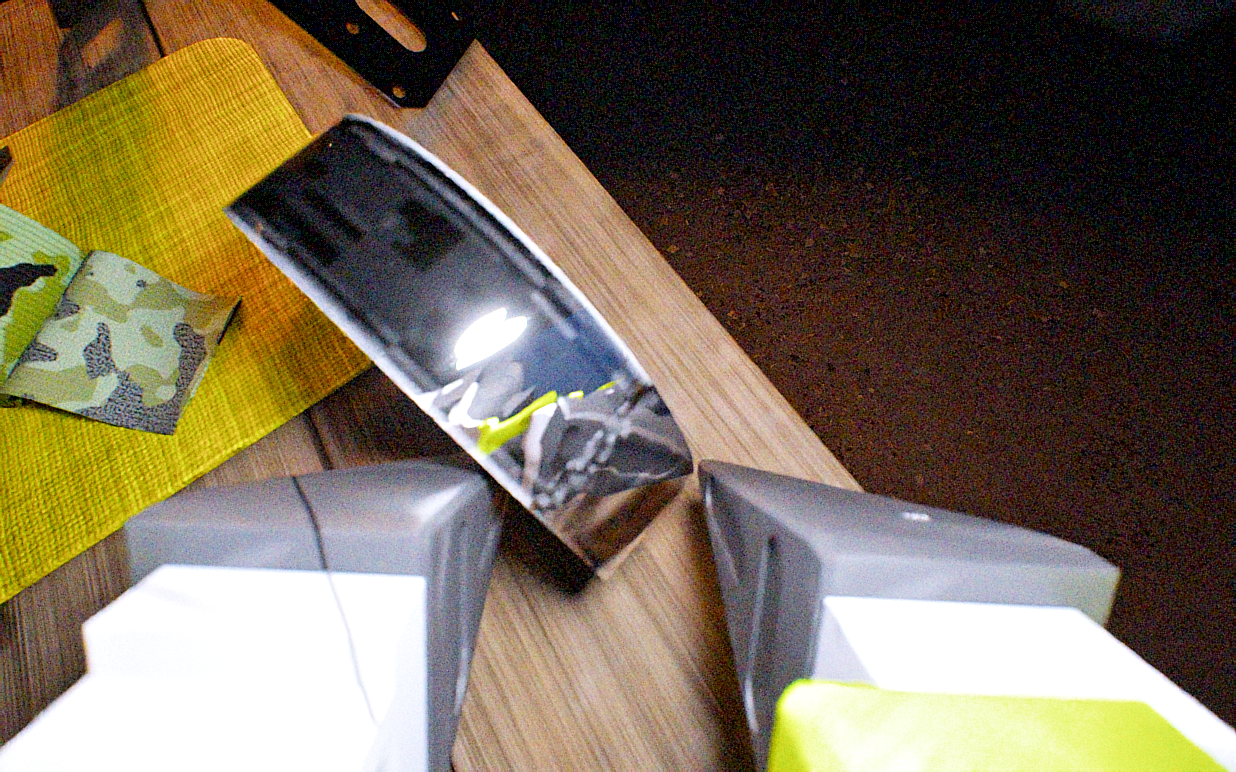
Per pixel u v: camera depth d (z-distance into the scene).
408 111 0.232
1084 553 0.053
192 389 0.180
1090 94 1.204
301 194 0.080
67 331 0.172
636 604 0.145
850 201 1.157
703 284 1.114
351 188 0.078
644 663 0.139
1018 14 1.325
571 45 1.456
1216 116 1.144
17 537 0.169
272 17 0.271
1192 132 1.135
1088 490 0.881
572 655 0.141
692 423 0.163
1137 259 1.034
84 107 0.254
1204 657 0.776
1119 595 0.818
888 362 1.004
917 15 1.361
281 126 0.233
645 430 0.086
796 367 1.018
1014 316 1.014
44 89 0.267
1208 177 1.088
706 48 1.395
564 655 0.142
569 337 0.077
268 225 0.078
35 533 0.169
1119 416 0.922
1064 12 1.285
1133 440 0.904
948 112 1.226
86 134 0.245
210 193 0.221
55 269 0.178
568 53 1.445
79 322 0.174
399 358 0.071
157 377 0.186
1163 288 1.005
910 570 0.051
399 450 0.170
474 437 0.073
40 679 0.153
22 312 0.171
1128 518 0.858
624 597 0.146
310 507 0.053
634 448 0.086
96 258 0.181
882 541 0.053
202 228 0.214
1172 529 0.846
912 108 1.242
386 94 0.221
